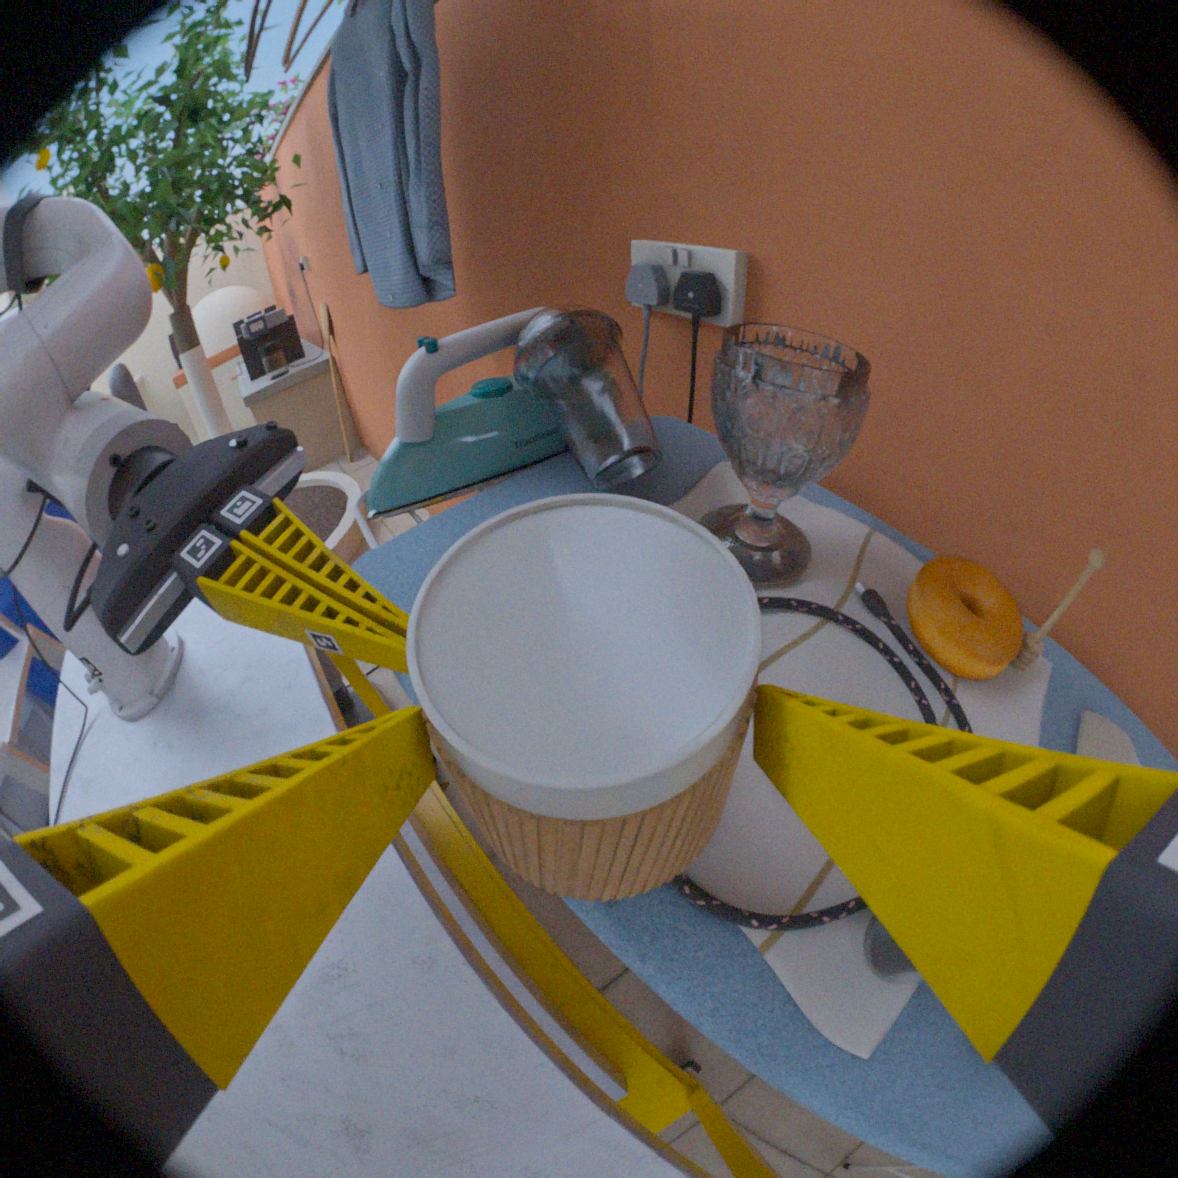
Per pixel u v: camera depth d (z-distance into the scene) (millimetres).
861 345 342
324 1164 76
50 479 124
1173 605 160
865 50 129
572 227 512
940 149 162
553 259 576
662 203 398
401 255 494
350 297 1353
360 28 233
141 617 118
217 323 2220
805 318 371
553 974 596
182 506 132
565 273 577
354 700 1147
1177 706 162
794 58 178
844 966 135
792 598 277
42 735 706
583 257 534
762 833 186
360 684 785
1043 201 123
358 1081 135
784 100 222
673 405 578
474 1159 104
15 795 506
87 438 123
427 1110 128
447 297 538
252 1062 123
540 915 843
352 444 2336
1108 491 200
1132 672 215
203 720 310
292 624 135
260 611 133
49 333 84
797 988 132
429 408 363
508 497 379
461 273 767
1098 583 235
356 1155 90
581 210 482
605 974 743
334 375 1925
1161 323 89
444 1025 172
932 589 235
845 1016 117
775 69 199
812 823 65
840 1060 102
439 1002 182
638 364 582
